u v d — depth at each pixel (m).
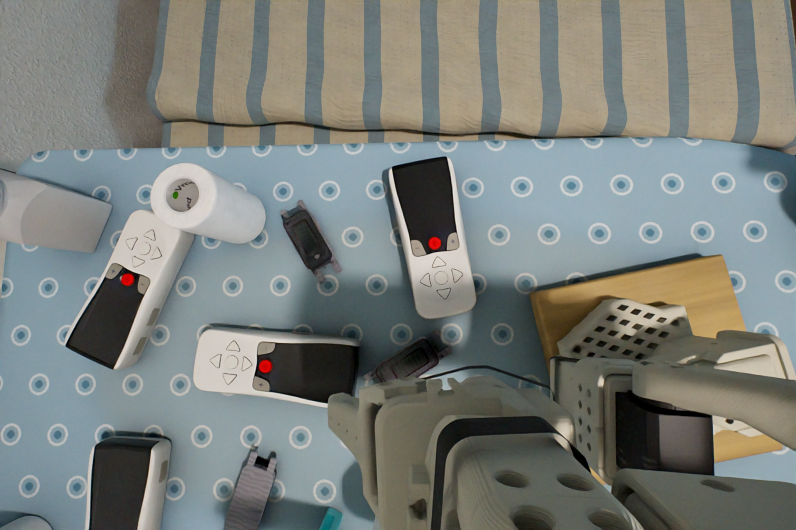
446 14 0.683
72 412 0.298
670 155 0.298
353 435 0.151
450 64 0.675
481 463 0.063
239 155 0.315
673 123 0.645
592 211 0.296
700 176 0.295
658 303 0.268
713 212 0.291
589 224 0.295
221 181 0.246
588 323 0.254
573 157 0.301
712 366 0.197
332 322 0.296
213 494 0.286
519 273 0.293
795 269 0.284
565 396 0.211
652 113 0.646
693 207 0.292
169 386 0.296
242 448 0.289
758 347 0.197
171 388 0.296
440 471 0.068
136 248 0.290
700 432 0.138
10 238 0.251
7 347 0.306
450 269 0.276
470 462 0.065
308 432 0.288
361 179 0.307
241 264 0.304
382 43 0.685
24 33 0.564
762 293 0.283
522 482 0.059
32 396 0.301
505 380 0.285
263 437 0.289
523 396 0.138
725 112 0.640
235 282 0.303
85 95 0.665
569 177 0.300
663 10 0.666
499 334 0.289
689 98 0.646
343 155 0.310
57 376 0.301
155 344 0.301
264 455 0.287
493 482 0.056
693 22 0.661
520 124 0.660
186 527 0.284
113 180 0.317
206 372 0.276
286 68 0.689
